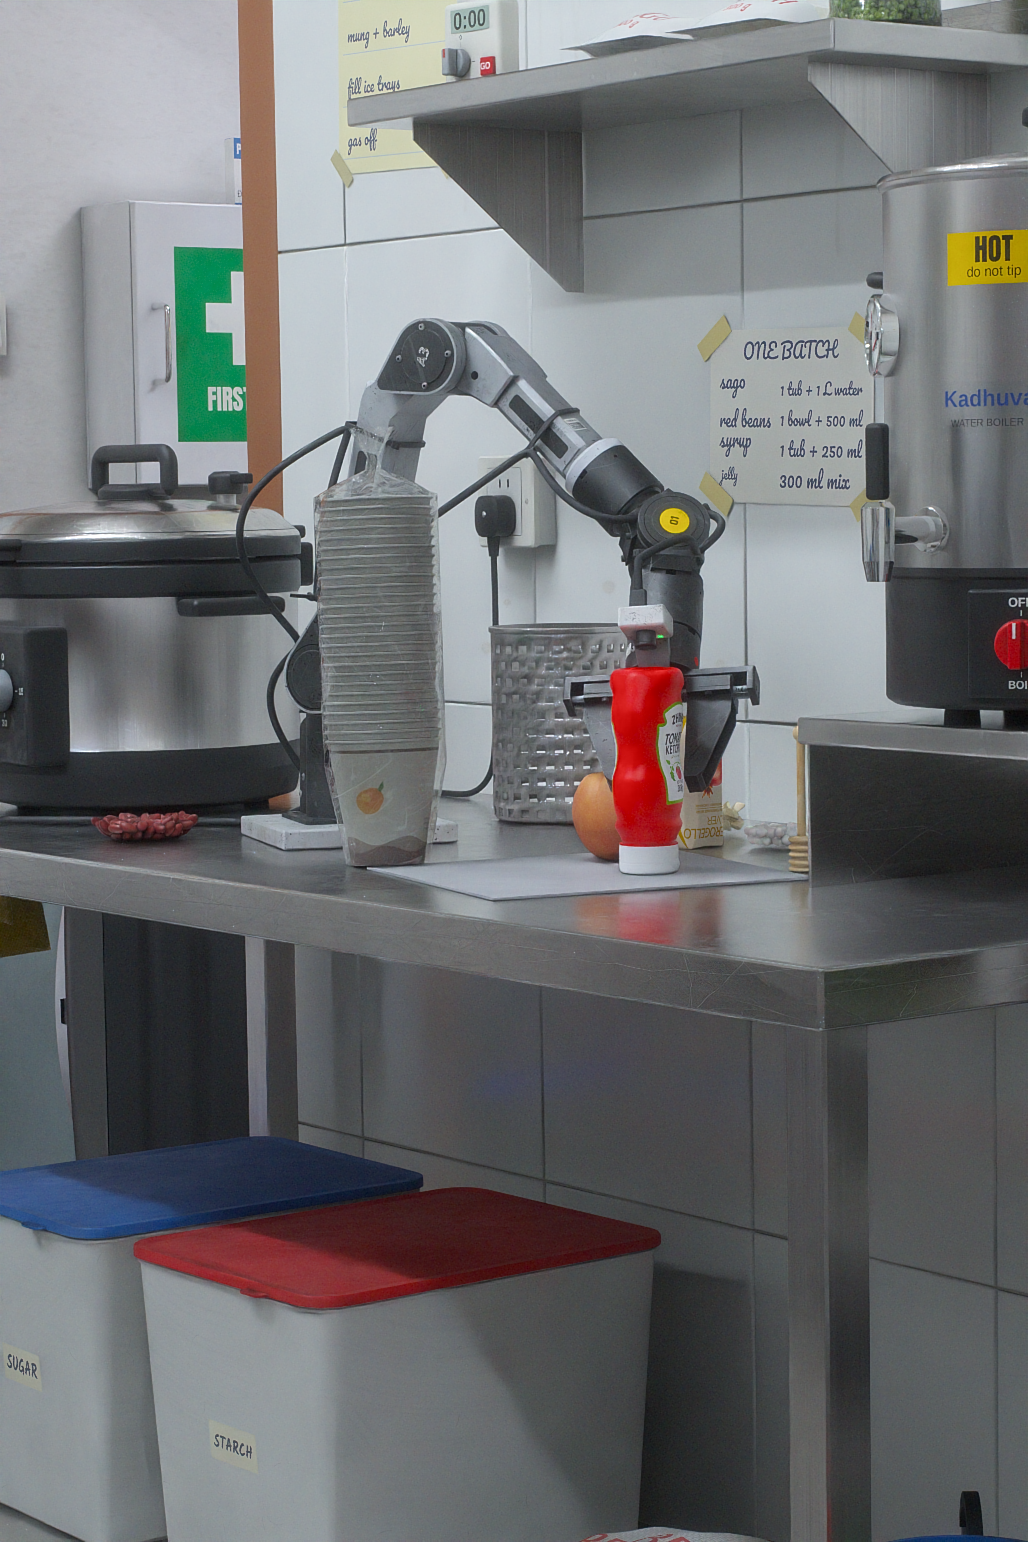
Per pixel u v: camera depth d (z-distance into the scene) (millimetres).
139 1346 3180
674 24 2922
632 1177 3299
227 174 4899
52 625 3221
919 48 2719
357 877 2713
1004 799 2708
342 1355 2874
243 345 4837
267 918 2656
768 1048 3135
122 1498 3190
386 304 3525
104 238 4787
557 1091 3382
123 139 4867
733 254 3107
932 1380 2993
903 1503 3031
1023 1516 2916
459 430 3441
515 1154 3442
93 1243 3145
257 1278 2936
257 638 3266
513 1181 3447
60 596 3213
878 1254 3037
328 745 2781
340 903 2578
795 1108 2240
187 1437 3041
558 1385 3021
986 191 2396
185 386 4785
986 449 2411
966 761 2681
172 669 3218
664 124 3170
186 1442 3043
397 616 2741
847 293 2994
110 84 4850
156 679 3215
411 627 2752
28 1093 4854
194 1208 3222
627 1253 3050
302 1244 3061
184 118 4923
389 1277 2928
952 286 2417
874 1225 3039
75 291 4834
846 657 3023
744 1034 3159
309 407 3644
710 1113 3203
